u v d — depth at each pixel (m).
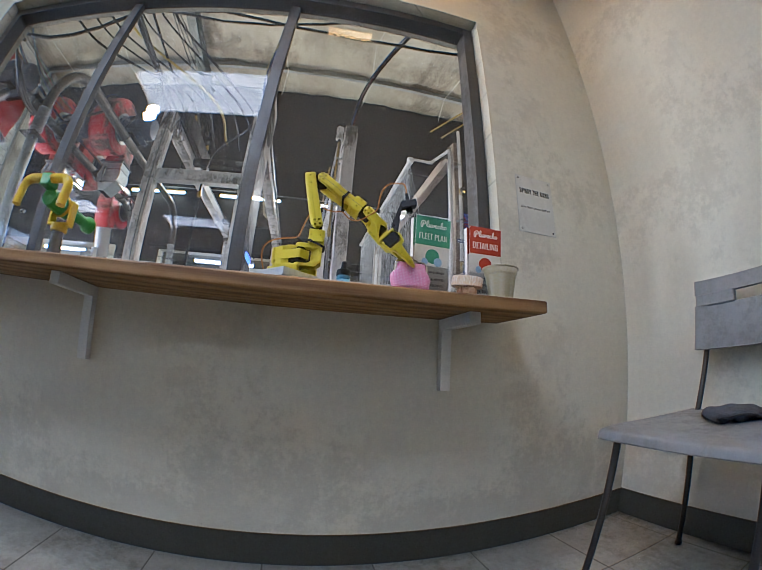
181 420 0.794
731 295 0.703
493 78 1.285
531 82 1.342
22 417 0.658
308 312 0.932
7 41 0.885
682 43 0.858
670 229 1.017
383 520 0.859
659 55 0.980
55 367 0.722
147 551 0.666
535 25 1.479
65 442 0.687
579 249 1.201
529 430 1.012
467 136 1.316
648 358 1.070
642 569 0.615
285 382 0.881
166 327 0.832
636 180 1.176
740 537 0.534
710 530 0.639
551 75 1.396
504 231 1.130
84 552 0.549
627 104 1.192
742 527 0.541
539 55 1.413
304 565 0.777
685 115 0.913
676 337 0.962
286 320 0.914
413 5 1.301
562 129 1.321
